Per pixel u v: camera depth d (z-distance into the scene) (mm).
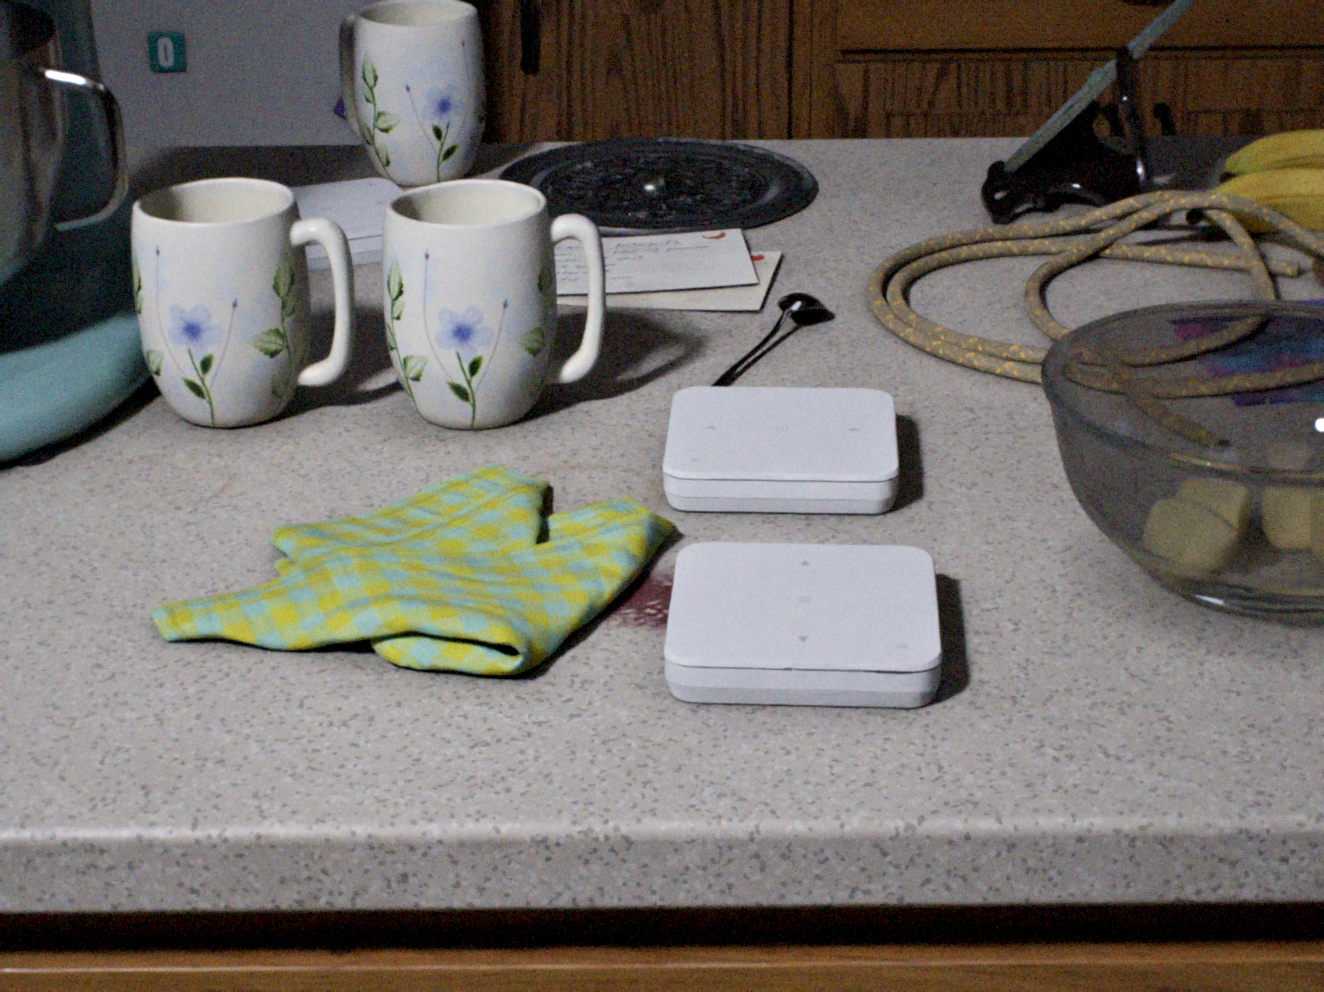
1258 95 2820
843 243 1466
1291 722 925
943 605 1019
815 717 933
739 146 1642
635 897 874
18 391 1165
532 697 950
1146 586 1034
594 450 1177
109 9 2572
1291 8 2779
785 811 870
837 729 924
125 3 2569
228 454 1177
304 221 1181
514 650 971
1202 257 1414
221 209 1226
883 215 1517
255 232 1158
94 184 1339
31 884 872
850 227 1495
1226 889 872
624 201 1537
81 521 1107
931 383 1253
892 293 1356
